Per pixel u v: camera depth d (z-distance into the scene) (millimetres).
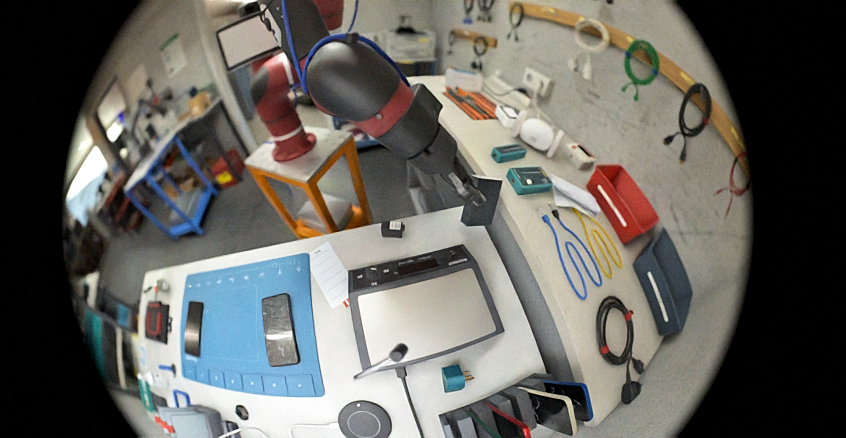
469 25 890
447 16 1049
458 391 274
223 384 226
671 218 247
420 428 229
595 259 308
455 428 226
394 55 1233
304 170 651
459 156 574
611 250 317
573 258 313
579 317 248
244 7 237
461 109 630
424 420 243
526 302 377
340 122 1981
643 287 247
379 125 224
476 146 500
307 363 293
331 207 1114
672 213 242
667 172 242
